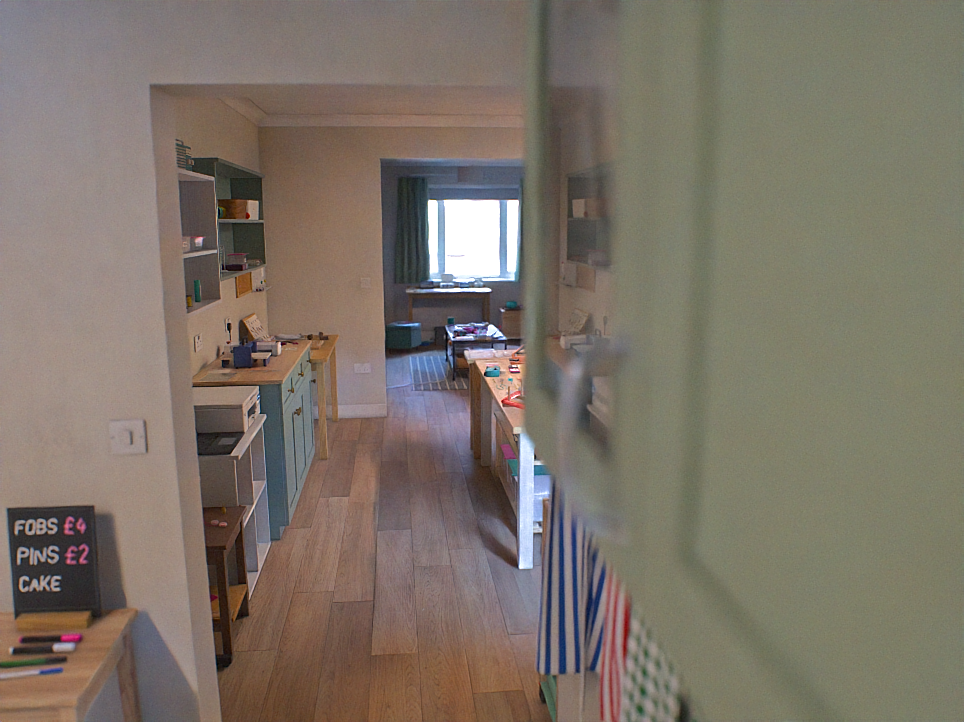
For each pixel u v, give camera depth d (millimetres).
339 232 6482
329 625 3269
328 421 6660
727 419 374
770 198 325
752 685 334
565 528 1762
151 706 1980
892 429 246
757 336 341
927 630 230
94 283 1773
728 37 359
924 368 230
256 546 3714
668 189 425
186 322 1996
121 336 1802
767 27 321
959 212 213
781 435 321
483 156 6497
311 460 5266
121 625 1803
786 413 316
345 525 4364
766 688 320
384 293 11132
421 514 4527
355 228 6490
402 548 4053
